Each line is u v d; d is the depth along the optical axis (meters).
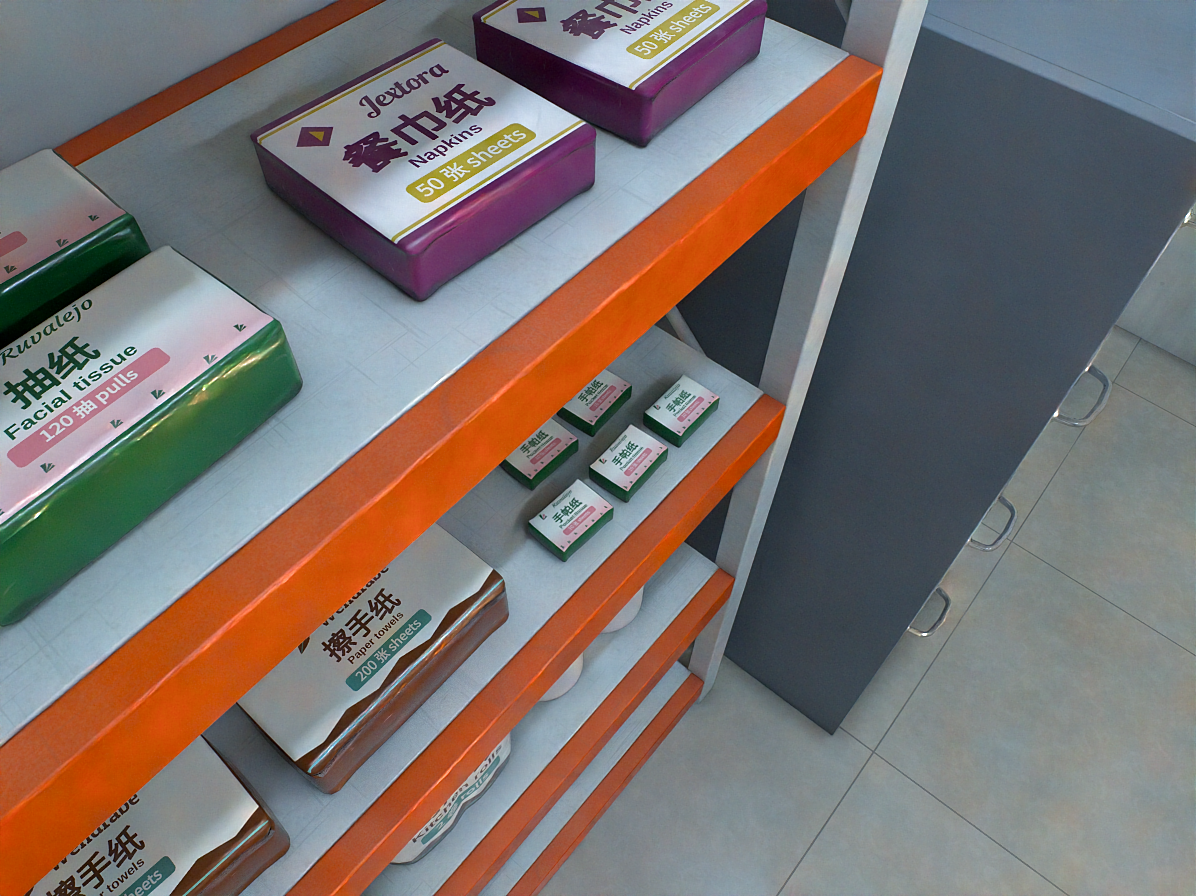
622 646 1.268
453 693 0.806
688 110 0.634
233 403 0.435
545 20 0.619
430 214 0.500
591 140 0.547
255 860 0.686
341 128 0.545
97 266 0.480
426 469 0.465
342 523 0.436
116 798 0.406
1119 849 1.607
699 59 0.601
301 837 0.733
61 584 0.407
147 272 0.450
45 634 0.400
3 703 0.381
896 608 1.315
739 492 1.179
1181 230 2.102
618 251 0.549
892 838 1.618
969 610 1.883
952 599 1.897
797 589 1.467
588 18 0.621
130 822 0.667
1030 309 0.854
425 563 0.798
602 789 1.548
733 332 1.167
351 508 0.441
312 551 0.427
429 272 0.506
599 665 1.251
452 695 0.805
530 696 0.834
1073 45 0.737
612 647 1.267
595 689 1.231
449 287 0.529
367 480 0.450
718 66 0.625
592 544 0.896
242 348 0.426
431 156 0.529
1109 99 0.692
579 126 0.548
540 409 0.530
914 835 1.621
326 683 0.733
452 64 0.586
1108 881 1.575
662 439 0.972
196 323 0.430
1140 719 1.748
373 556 0.471
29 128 0.595
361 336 0.506
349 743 0.718
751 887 1.568
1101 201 0.742
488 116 0.553
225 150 0.603
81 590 0.413
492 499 0.925
